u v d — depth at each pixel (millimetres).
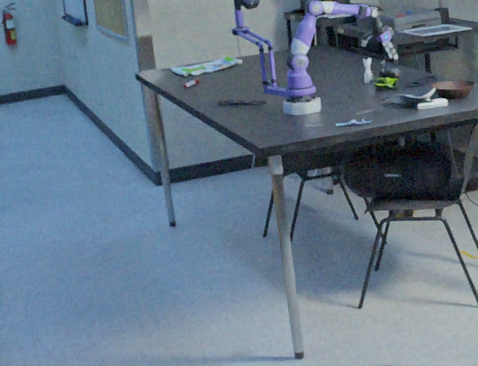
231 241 5135
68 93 9462
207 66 5200
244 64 5231
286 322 4107
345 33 5591
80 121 8333
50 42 9525
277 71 4948
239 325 4100
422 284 4421
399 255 4793
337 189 5923
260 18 6342
